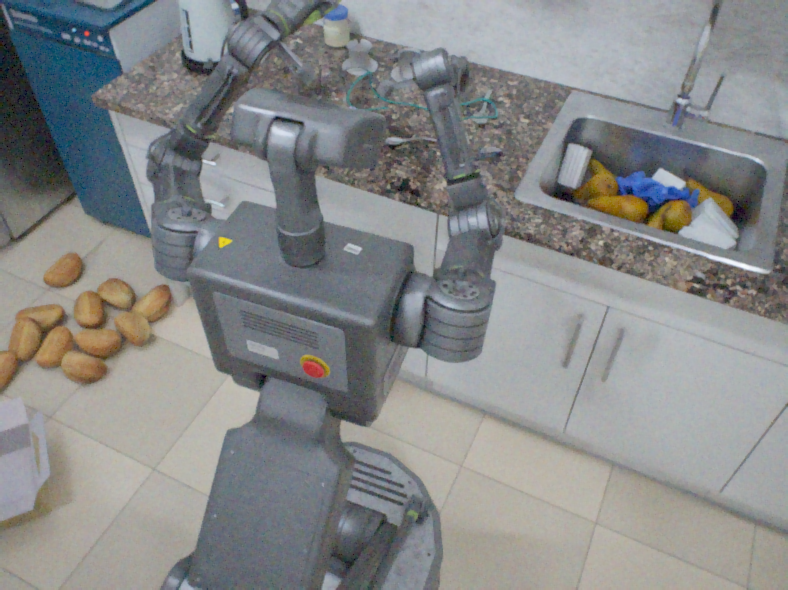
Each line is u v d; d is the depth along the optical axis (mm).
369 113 841
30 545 1845
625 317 1533
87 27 1935
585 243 1416
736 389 1531
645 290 1457
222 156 1771
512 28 1797
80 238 2661
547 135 1669
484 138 1664
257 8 2113
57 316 2307
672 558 1839
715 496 1921
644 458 1841
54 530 1874
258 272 937
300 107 826
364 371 955
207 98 1235
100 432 2082
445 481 1984
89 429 2089
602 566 1823
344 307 895
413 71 1204
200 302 982
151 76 1842
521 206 1493
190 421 2111
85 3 1981
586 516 1917
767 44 1558
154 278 2520
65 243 2641
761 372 1468
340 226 1002
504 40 1829
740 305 1327
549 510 1928
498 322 1732
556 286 1562
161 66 1877
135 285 2496
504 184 1544
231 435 1121
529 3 1733
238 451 1116
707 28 1360
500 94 1799
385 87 1261
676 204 1554
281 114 812
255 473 1108
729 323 1418
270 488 1102
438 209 1507
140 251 2616
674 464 1802
